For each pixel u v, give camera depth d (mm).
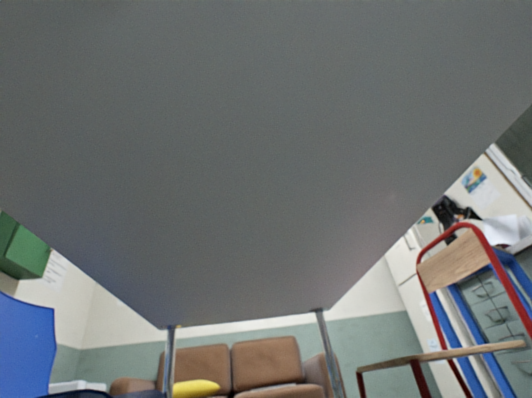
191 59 280
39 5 229
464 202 2549
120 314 2644
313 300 1121
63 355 2210
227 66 291
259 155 405
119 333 2545
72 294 2397
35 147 344
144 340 2521
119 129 338
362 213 583
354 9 261
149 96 308
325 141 398
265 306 1105
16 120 311
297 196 502
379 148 424
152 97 309
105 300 2715
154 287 789
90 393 648
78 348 2422
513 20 288
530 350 1495
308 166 438
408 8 266
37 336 1028
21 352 952
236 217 534
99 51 263
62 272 2279
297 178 459
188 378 2108
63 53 260
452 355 683
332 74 313
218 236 587
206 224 542
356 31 277
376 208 573
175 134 355
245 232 587
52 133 331
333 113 359
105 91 296
